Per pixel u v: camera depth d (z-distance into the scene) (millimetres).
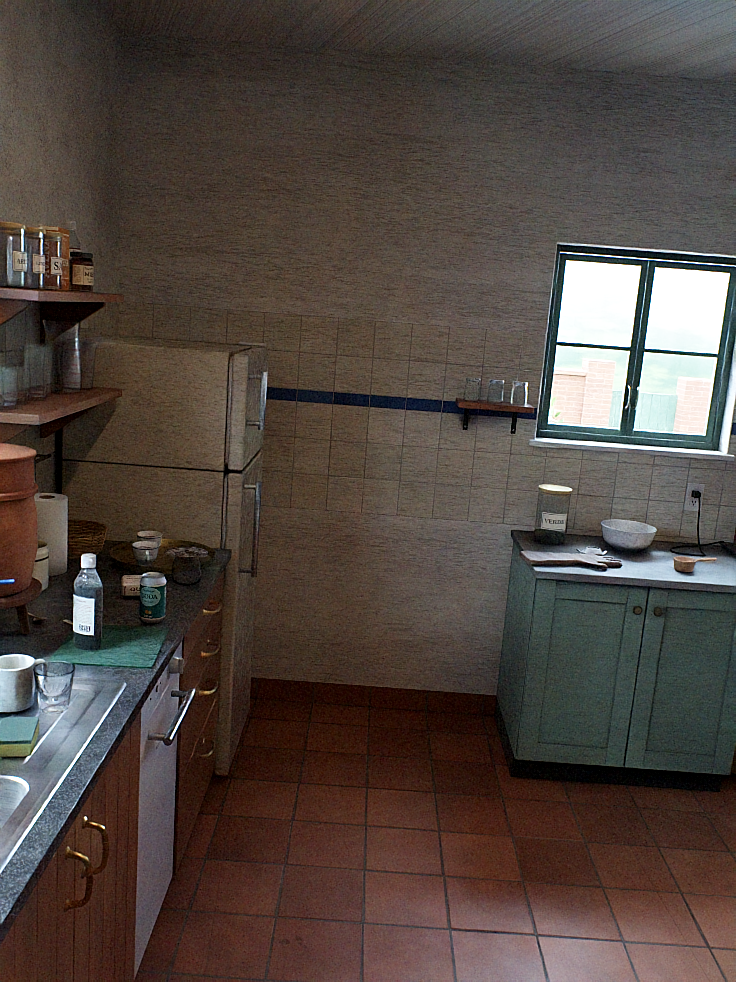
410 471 3839
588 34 3094
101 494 3095
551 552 3549
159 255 3670
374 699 4045
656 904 2826
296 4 3018
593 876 2944
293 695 4043
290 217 3637
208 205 3630
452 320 3714
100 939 1821
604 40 3146
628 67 3452
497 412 3788
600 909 2780
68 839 1556
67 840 1551
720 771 3453
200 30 3403
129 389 3023
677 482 3842
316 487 3856
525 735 3428
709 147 3576
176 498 3096
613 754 3441
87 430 3051
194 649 2640
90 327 3367
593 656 3373
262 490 3859
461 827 3165
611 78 3528
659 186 3606
